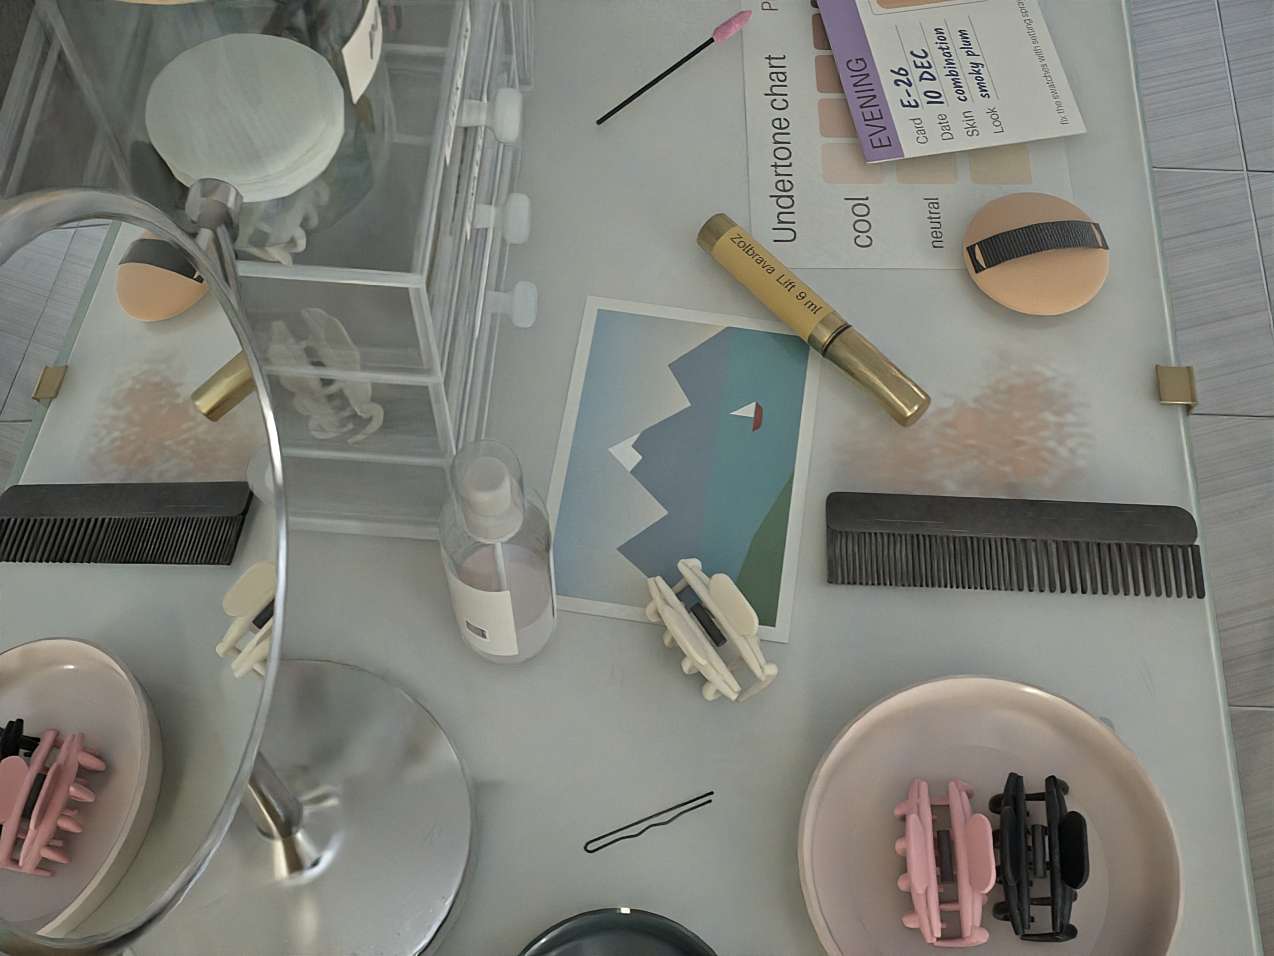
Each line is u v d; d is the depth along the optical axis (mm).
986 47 760
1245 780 1408
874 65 754
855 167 737
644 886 589
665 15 776
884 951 568
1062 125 740
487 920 583
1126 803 586
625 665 628
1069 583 647
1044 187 734
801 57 766
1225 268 1650
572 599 639
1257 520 1522
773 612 638
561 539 651
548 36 769
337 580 641
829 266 712
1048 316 703
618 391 682
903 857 584
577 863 593
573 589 641
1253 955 582
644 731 616
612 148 740
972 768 599
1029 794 592
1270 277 1646
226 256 422
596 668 627
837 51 758
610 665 628
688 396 682
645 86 743
